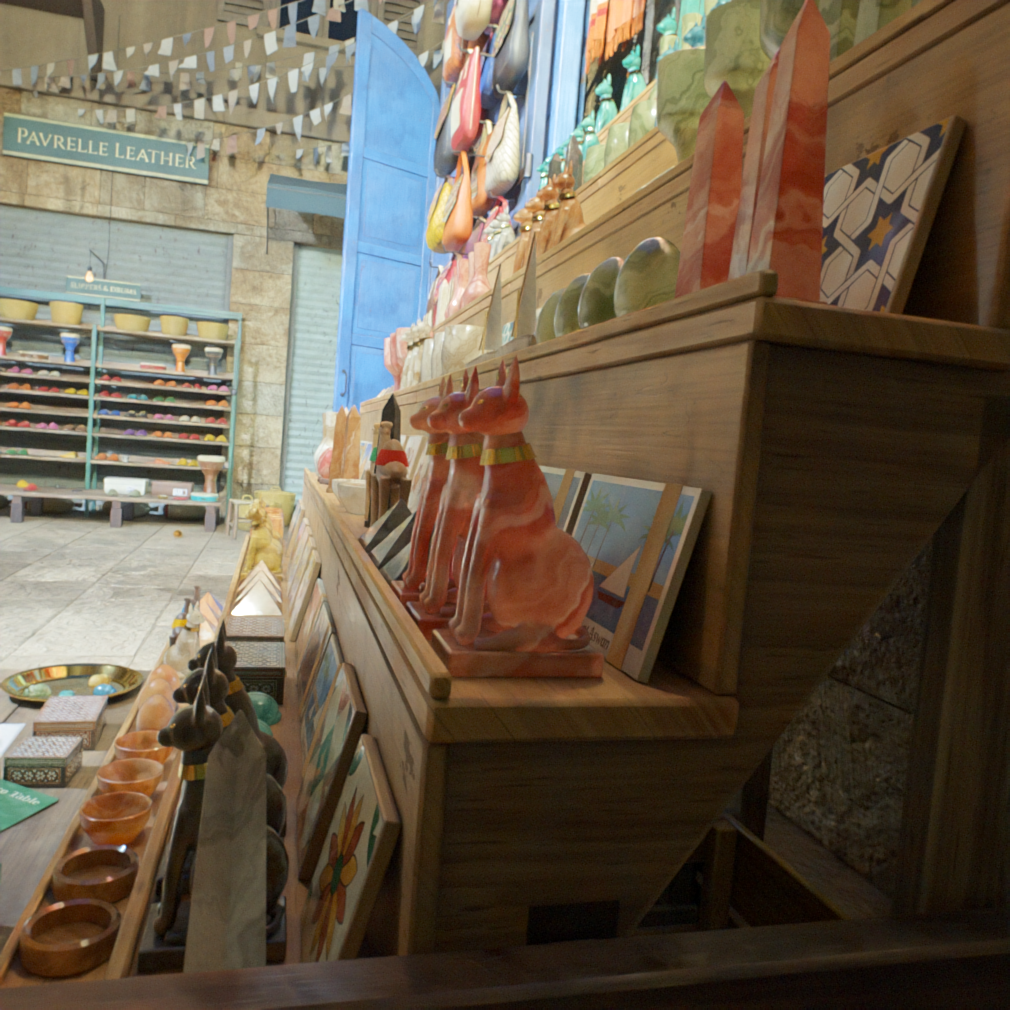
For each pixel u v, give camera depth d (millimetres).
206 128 7740
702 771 410
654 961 370
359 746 511
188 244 7906
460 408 473
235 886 392
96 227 7689
